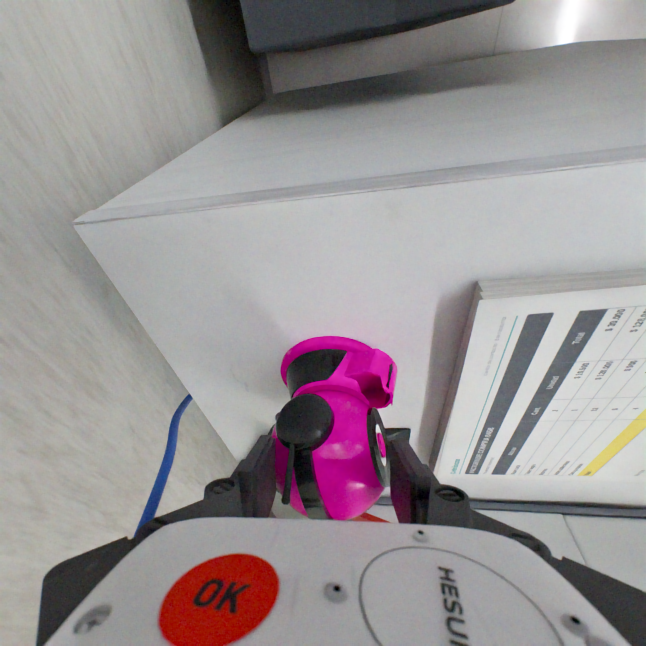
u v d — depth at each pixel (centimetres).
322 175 15.1
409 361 19.5
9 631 14.1
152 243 15.2
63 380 17.2
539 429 20.9
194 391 24.3
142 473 23.1
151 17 26.6
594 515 31.9
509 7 54.7
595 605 6.9
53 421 16.5
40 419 15.9
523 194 12.1
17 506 14.6
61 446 16.9
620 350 15.3
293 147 20.9
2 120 14.7
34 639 15.1
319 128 24.9
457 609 5.0
